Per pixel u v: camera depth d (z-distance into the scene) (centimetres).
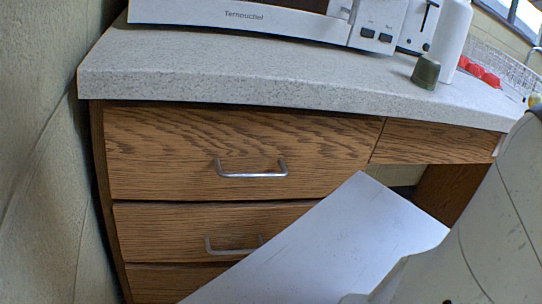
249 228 55.9
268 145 46.2
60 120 31.4
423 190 158.1
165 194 47.2
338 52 54.8
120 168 42.6
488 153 66.9
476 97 57.8
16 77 18.6
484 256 12.7
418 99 44.1
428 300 15.4
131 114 38.4
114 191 44.7
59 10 25.7
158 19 44.6
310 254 31.2
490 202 13.4
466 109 48.1
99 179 45.3
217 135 43.3
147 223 49.9
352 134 48.7
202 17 46.1
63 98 31.9
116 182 43.8
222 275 27.3
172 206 49.6
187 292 64.7
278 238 32.4
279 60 43.1
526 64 121.5
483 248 12.9
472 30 112.3
